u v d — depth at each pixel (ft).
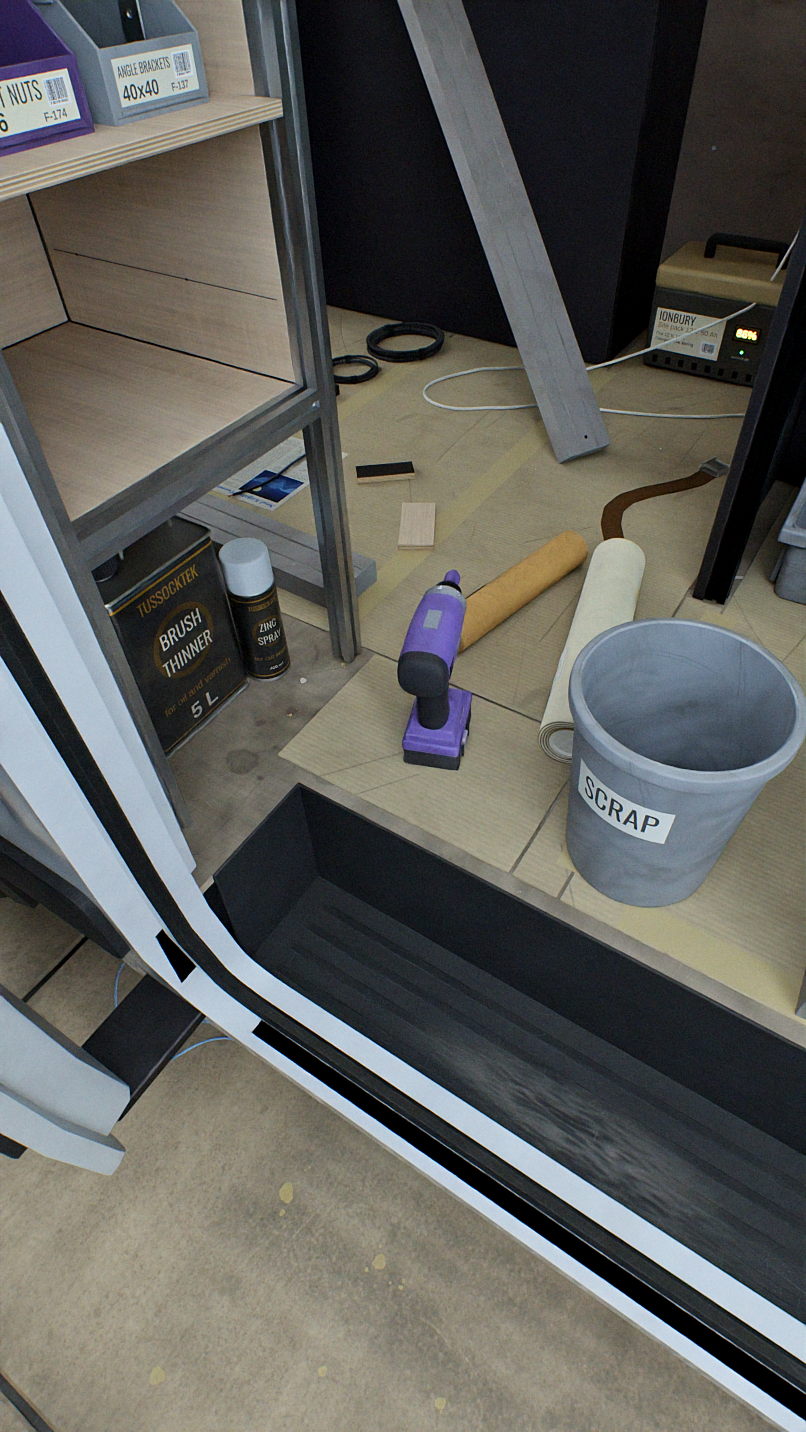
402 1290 3.723
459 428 5.314
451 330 6.425
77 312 3.211
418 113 5.499
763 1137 2.960
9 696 1.881
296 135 2.286
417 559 4.301
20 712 1.926
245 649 3.559
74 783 2.149
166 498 2.369
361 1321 3.647
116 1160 2.758
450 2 4.622
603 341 5.805
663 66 4.793
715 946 2.716
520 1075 3.134
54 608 1.823
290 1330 3.630
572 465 4.947
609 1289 2.654
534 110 5.099
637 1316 2.602
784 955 2.688
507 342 6.224
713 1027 2.686
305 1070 3.166
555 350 4.820
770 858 2.952
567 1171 2.846
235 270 2.637
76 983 4.808
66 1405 3.469
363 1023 3.281
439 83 4.594
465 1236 3.865
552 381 4.809
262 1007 3.257
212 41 2.179
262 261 2.555
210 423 2.621
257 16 2.081
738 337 5.408
